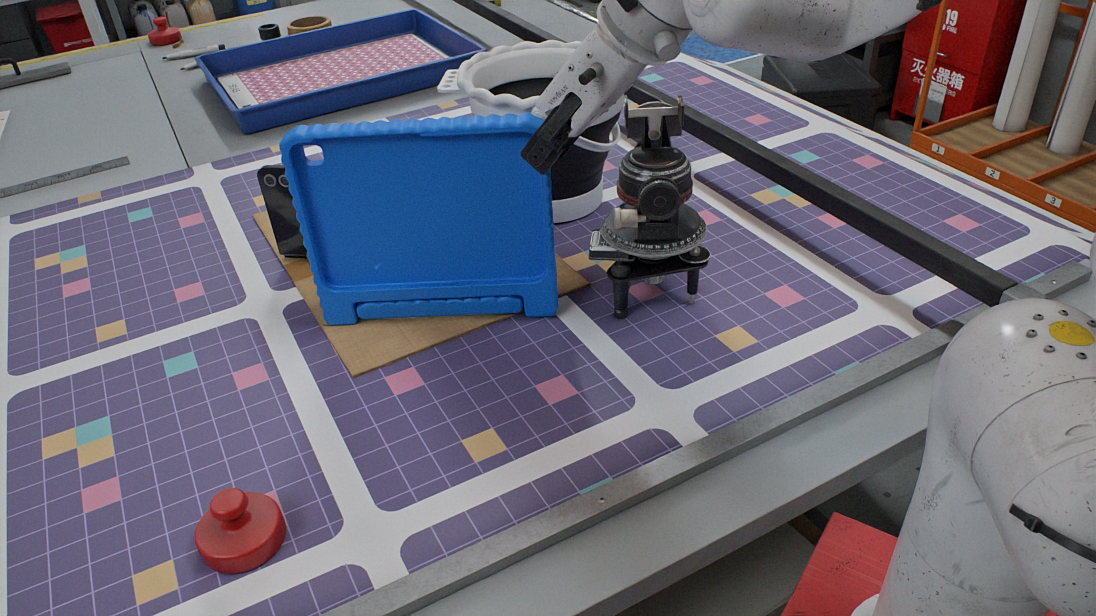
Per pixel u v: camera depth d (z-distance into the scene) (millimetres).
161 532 699
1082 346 393
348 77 1566
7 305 1000
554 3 1934
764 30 550
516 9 1893
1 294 1021
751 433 740
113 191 1240
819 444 743
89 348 919
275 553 676
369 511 708
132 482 748
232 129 1409
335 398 829
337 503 717
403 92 1488
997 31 2868
